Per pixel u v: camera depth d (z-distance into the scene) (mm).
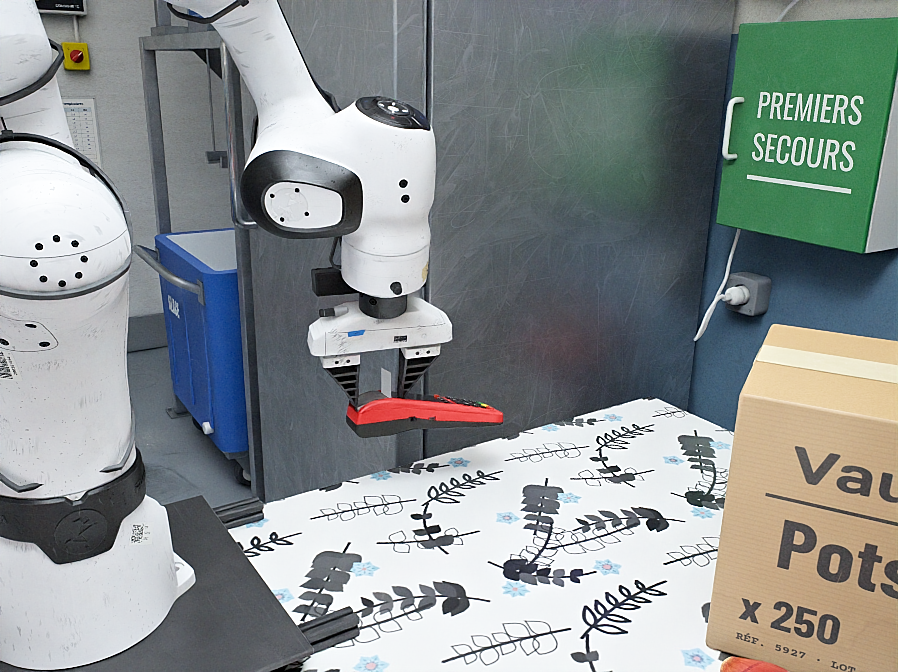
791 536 644
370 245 773
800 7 1486
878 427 593
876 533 614
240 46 766
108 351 590
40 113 585
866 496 610
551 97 1381
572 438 1104
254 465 2228
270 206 733
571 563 824
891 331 1434
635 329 1652
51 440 588
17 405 573
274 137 743
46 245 485
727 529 667
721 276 1730
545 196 1433
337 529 876
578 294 1540
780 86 1395
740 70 1458
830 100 1323
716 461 1047
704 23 1524
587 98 1423
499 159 1359
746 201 1489
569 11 1353
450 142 1299
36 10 543
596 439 1103
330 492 952
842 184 1327
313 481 1786
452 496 948
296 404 1803
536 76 1353
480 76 1295
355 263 790
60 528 605
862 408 605
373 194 740
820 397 624
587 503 939
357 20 1289
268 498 2092
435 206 1317
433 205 1314
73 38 3163
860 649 644
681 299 1703
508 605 758
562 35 1359
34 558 614
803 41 1347
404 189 740
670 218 1618
